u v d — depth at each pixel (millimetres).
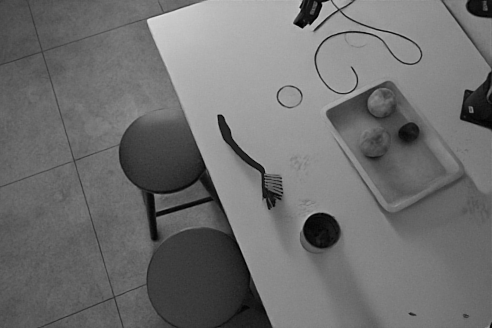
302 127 1056
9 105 1918
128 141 1361
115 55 2015
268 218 972
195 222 1721
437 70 1116
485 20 1111
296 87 1098
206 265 1221
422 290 914
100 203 1751
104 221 1723
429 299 907
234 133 1050
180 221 1723
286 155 1029
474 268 931
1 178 1791
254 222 968
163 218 1727
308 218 887
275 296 910
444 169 1014
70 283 1635
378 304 904
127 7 2119
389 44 1146
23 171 1802
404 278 923
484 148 1035
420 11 1186
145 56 2013
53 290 1625
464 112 1066
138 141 1362
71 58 2009
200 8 1191
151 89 1947
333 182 1003
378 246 948
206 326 1159
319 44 1146
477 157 1026
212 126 1057
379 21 1174
